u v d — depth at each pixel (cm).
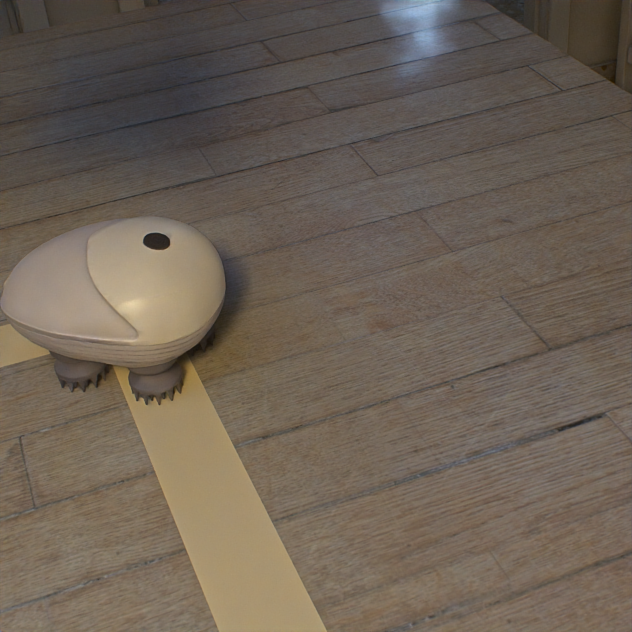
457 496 46.0
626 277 57.9
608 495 45.3
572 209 63.9
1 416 52.9
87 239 51.6
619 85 265.7
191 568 44.0
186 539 45.2
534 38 85.1
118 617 42.3
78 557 45.0
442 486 46.5
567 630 40.0
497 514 44.9
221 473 48.3
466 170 68.8
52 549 45.5
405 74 81.6
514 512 44.9
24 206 70.0
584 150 69.6
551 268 59.1
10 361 56.4
